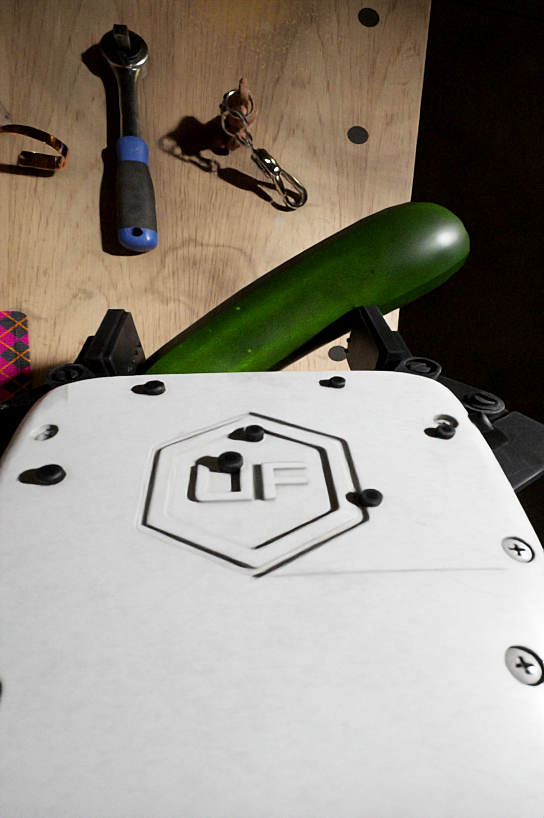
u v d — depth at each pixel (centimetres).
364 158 36.6
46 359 34.0
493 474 8.0
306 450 8.3
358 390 9.7
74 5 31.7
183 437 8.5
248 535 6.7
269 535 6.8
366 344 14.6
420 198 127.9
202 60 33.6
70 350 34.3
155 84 33.2
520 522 7.2
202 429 8.7
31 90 31.8
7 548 6.6
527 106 130.4
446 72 125.0
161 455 8.0
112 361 13.1
